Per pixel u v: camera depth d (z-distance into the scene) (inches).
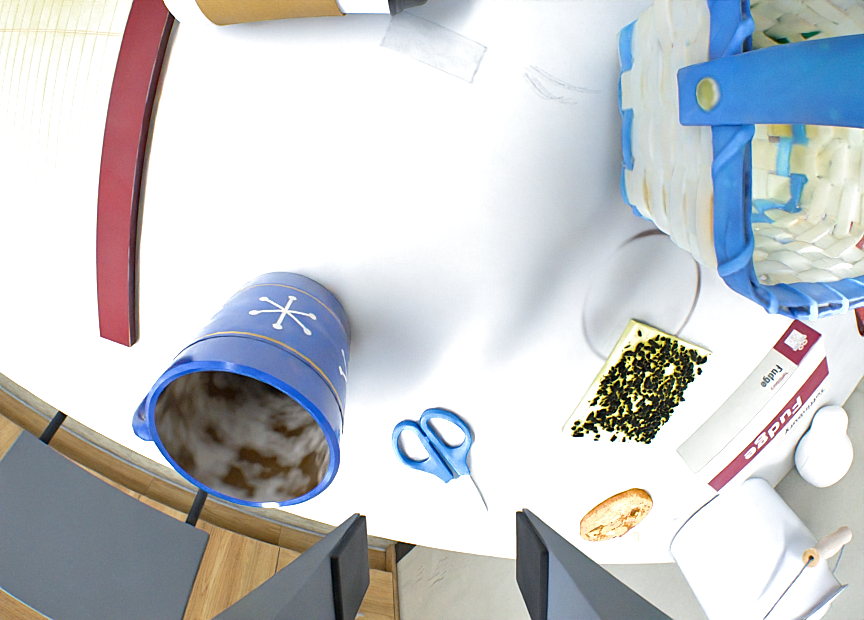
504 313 8.81
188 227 7.25
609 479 12.20
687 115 3.77
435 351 9.06
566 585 2.22
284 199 7.27
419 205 7.60
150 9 5.02
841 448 11.44
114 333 7.74
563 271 8.51
